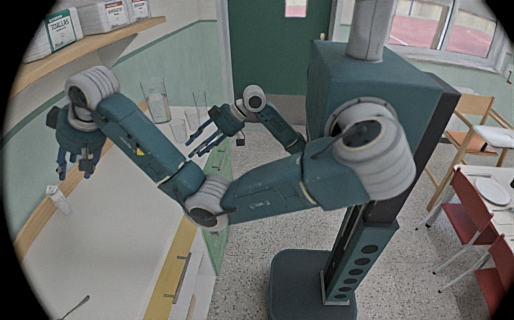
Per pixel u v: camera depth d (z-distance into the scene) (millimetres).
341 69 388
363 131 309
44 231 653
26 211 629
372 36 407
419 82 357
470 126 1484
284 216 1844
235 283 1432
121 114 380
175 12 1576
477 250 1587
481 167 1440
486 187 1277
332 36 2094
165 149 432
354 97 369
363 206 705
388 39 2143
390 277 1463
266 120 760
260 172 419
